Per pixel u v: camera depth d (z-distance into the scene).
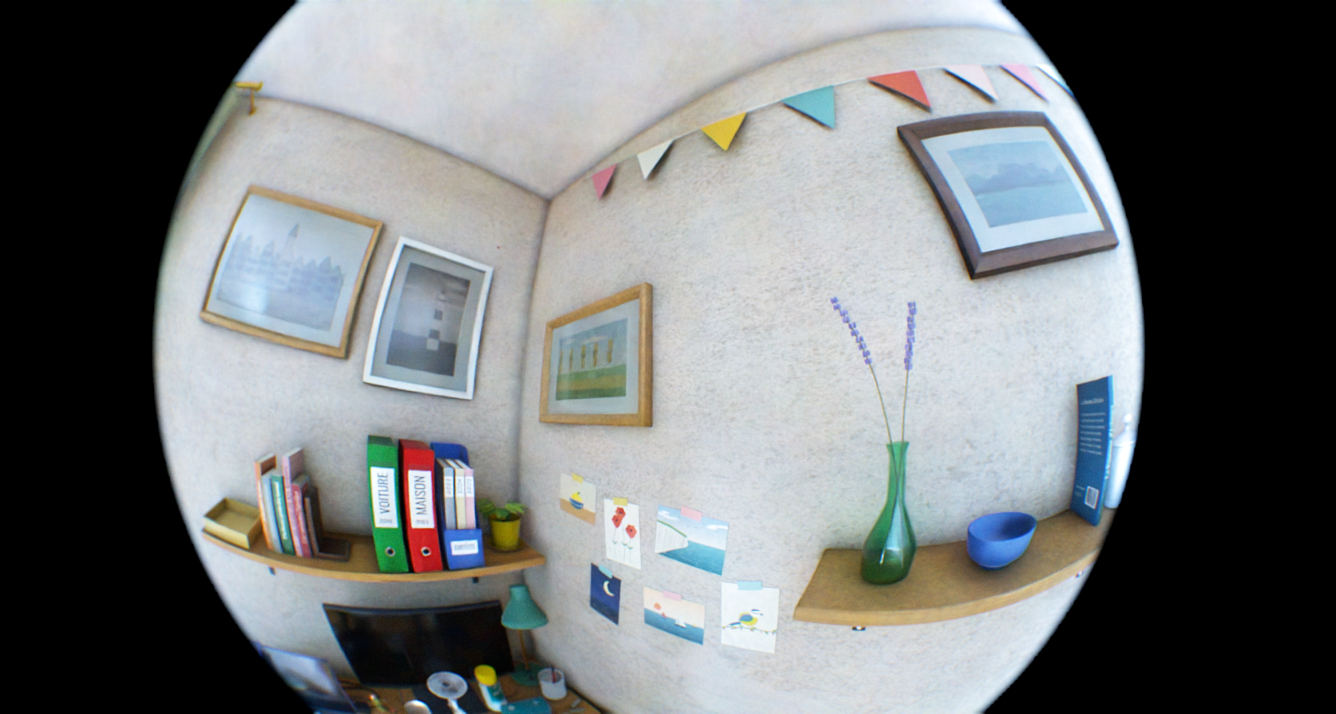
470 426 0.815
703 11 0.407
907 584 0.168
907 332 0.230
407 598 0.488
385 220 0.648
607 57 0.559
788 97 0.478
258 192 0.237
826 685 0.214
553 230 1.065
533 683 0.517
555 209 1.106
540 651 0.687
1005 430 0.188
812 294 0.424
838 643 0.246
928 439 0.271
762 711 0.247
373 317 0.621
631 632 0.491
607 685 0.479
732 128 0.557
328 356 0.502
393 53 0.338
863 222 0.377
